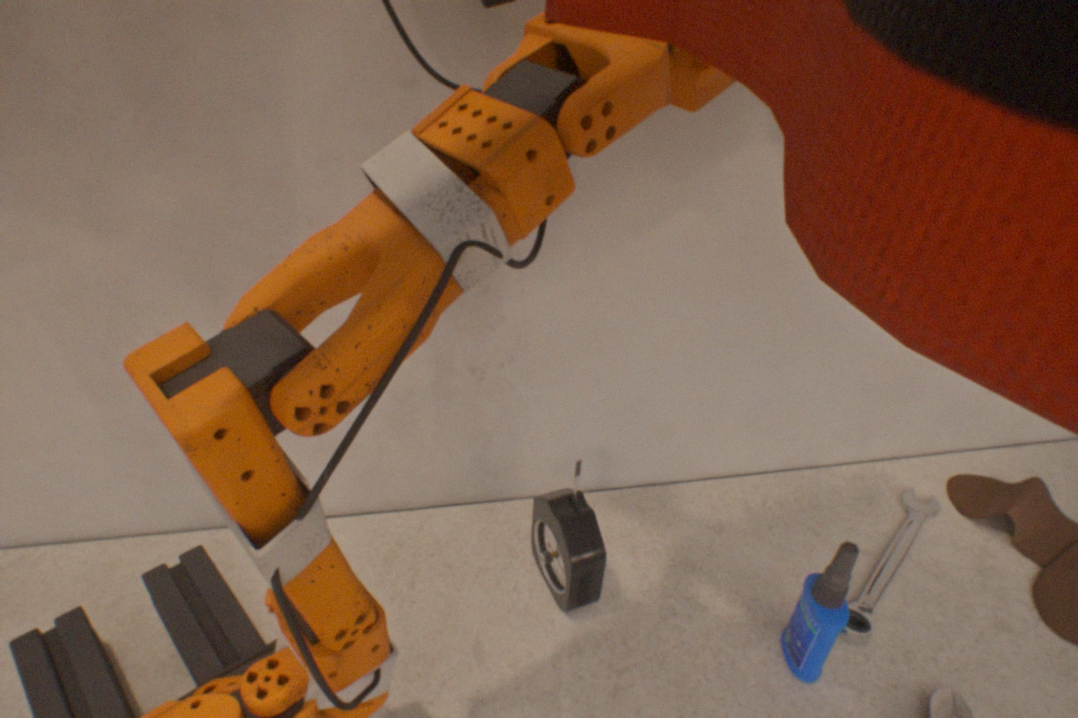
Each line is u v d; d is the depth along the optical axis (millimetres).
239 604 444
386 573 514
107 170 380
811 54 101
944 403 598
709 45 151
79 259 406
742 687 452
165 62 355
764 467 608
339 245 255
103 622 474
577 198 435
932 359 75
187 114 371
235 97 370
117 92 359
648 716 435
